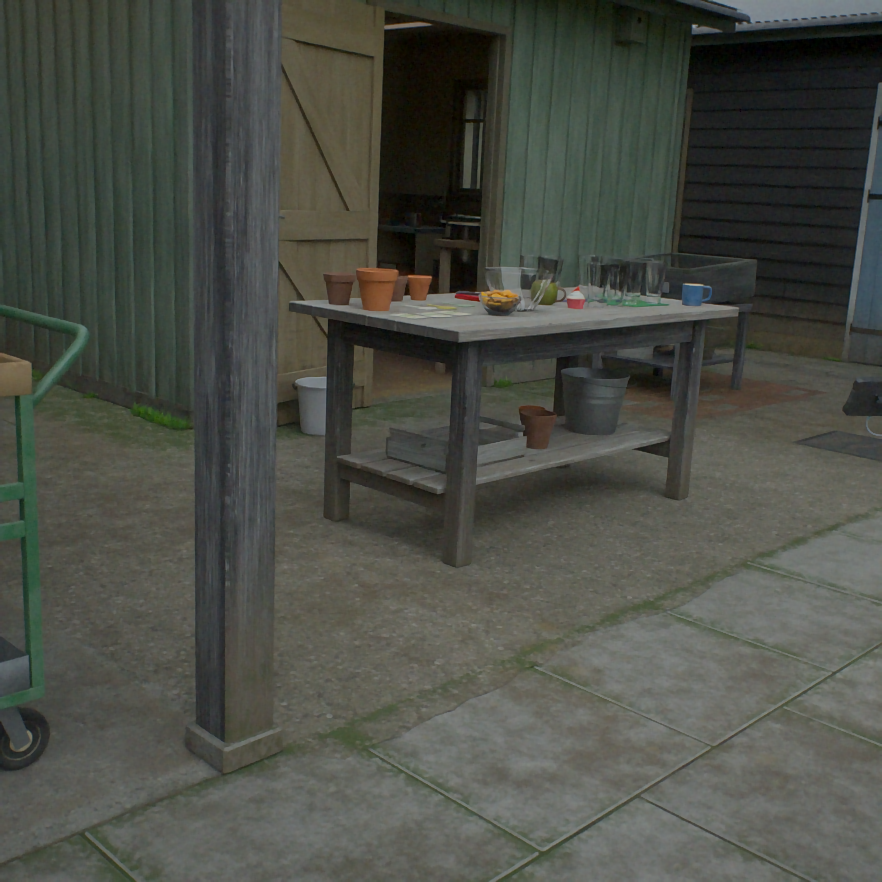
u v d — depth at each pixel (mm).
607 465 4884
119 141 5328
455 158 9000
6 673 2057
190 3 4749
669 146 7547
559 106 6652
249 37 1920
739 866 1987
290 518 3894
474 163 10907
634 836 2064
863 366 8324
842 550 3838
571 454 3987
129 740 2318
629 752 2373
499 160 6342
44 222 5990
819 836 2091
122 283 5487
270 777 2202
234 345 2026
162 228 5156
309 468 4584
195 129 1996
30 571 2049
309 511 3988
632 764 2324
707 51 9020
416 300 3940
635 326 3933
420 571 3423
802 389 7154
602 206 7125
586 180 6954
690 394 4268
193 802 2101
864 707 2644
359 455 3820
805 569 3618
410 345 3502
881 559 3760
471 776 2245
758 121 8789
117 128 5325
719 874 1960
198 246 2040
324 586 3256
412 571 3420
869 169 8201
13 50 5988
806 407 6522
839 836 2095
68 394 5858
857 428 5976
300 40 4957
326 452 3858
